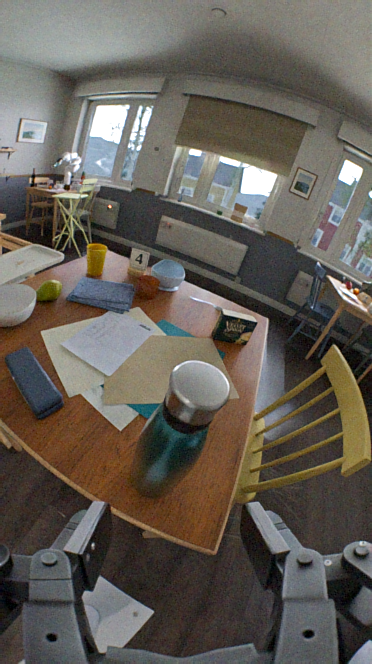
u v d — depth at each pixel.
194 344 0.612
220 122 1.968
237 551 0.696
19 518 0.536
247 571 0.616
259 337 0.745
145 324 0.617
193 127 2.082
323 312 2.082
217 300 0.871
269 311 2.782
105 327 0.556
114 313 0.614
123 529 0.679
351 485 1.066
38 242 2.544
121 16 0.631
